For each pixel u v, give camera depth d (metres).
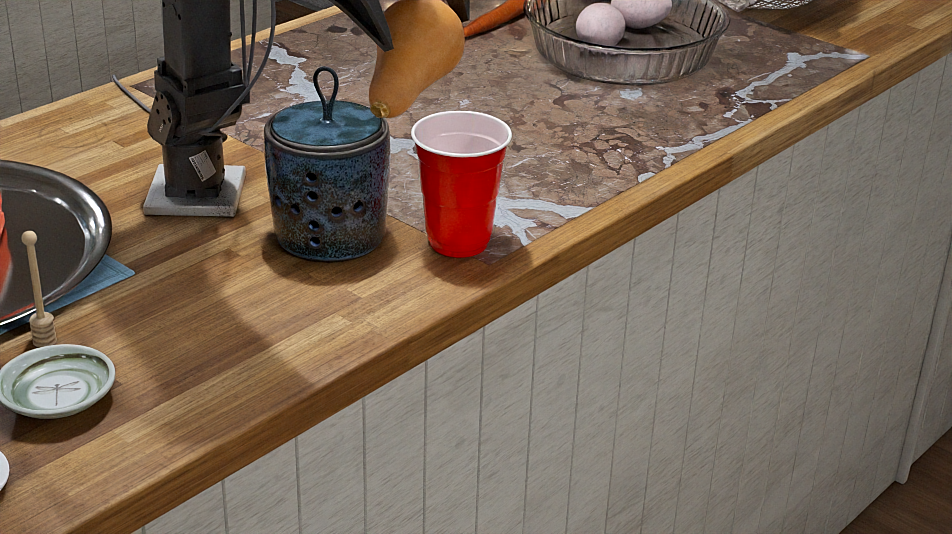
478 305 1.349
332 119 1.363
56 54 3.252
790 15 1.981
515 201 1.504
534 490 1.590
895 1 2.040
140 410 1.183
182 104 1.381
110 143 1.590
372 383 1.271
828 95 1.758
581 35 1.808
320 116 1.374
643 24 1.880
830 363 2.117
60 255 1.382
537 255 1.414
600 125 1.665
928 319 2.374
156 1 3.405
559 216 1.480
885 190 2.024
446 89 1.737
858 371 2.219
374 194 1.366
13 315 1.265
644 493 1.806
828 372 2.124
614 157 1.597
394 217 1.467
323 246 1.373
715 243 1.692
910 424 2.501
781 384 2.006
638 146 1.622
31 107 3.255
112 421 1.170
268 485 1.235
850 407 2.255
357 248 1.385
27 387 1.190
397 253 1.409
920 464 2.617
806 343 2.018
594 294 1.526
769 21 1.960
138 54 3.425
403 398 1.336
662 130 1.659
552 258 1.415
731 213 1.694
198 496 1.172
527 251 1.420
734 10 1.990
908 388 2.432
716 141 1.641
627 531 1.811
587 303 1.523
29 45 3.190
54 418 1.154
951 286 2.348
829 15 1.986
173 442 1.149
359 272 1.377
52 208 1.459
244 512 1.224
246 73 1.393
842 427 2.260
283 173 1.340
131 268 1.370
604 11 1.799
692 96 1.741
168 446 1.145
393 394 1.322
